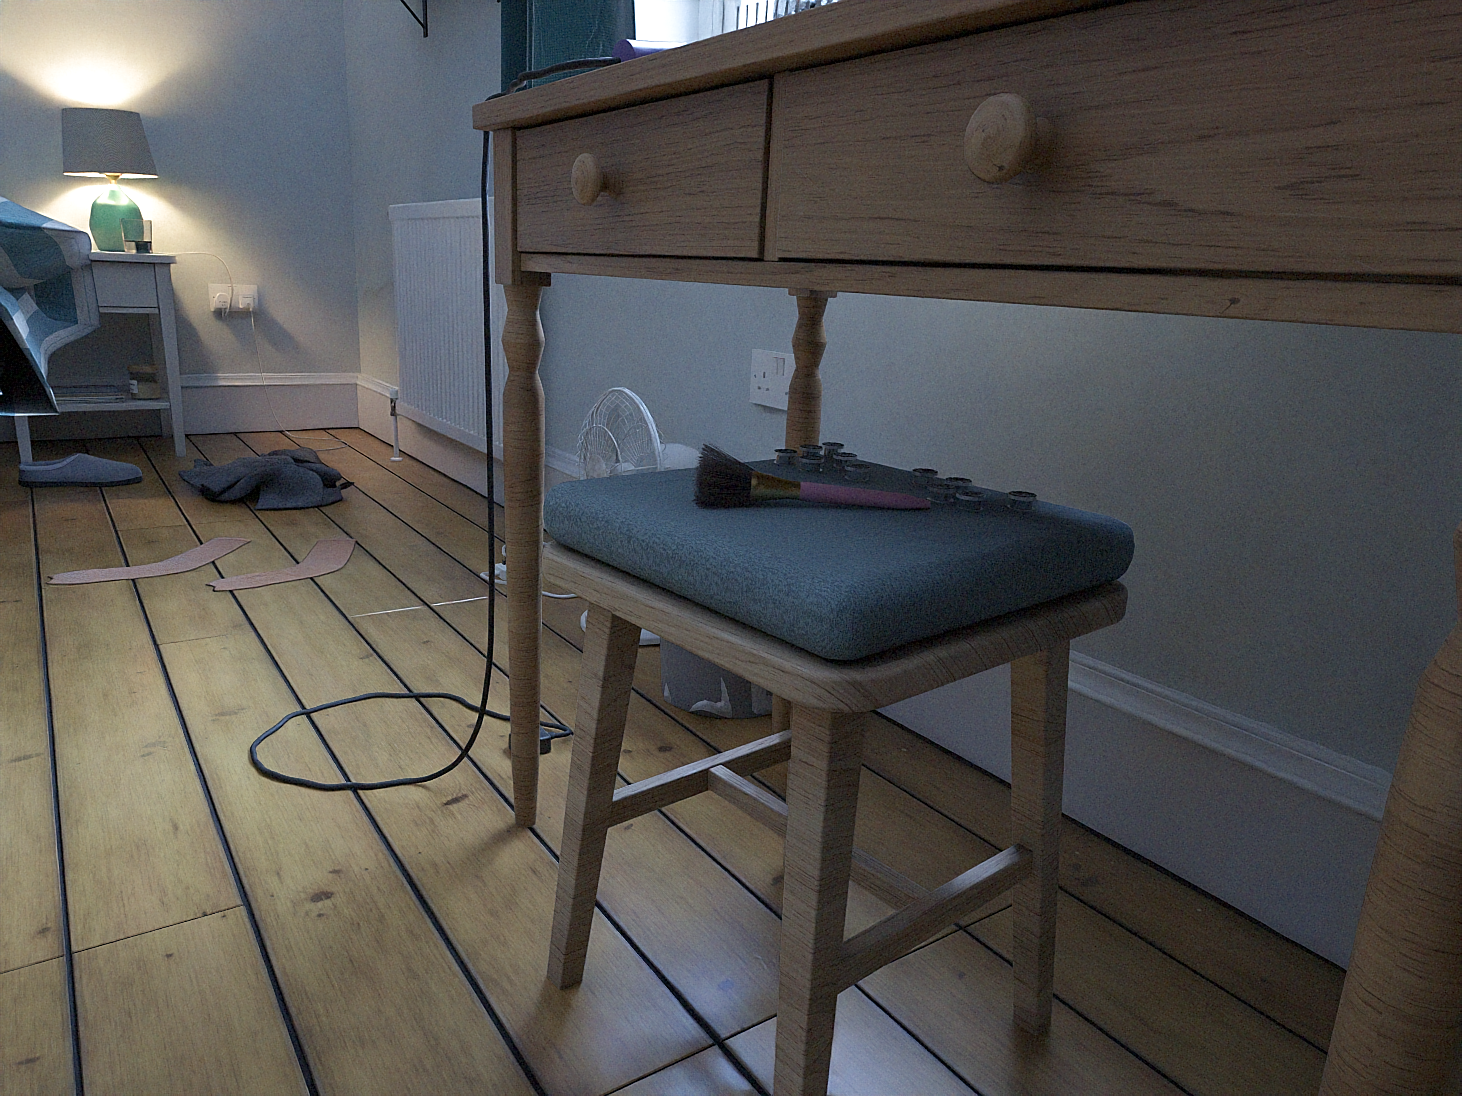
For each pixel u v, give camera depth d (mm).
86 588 1809
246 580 1885
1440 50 323
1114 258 427
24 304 2086
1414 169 333
